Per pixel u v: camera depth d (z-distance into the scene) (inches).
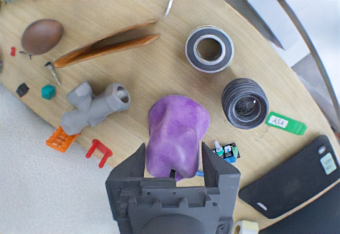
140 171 8.27
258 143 12.57
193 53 9.15
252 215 17.34
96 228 12.86
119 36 10.06
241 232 16.41
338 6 7.82
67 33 10.20
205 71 9.56
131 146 14.47
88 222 12.79
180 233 5.16
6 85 13.13
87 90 10.88
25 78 12.48
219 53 9.35
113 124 13.60
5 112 13.20
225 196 6.78
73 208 12.77
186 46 8.99
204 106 11.76
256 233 16.40
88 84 11.15
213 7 8.42
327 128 10.80
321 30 9.50
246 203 16.33
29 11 9.31
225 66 9.22
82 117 11.49
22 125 13.84
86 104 11.04
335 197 14.27
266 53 9.23
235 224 18.22
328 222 13.39
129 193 6.12
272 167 13.55
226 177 6.50
